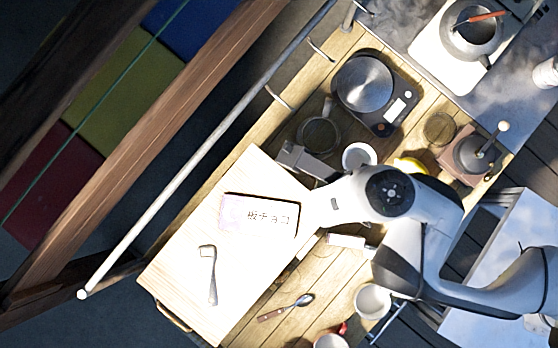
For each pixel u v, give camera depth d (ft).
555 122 8.378
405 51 5.961
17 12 8.454
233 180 5.105
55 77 2.541
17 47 8.439
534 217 6.201
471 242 8.331
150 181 8.385
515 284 3.672
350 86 5.852
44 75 2.541
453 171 5.765
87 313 8.333
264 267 5.084
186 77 4.239
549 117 8.380
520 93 5.950
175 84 4.238
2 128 2.535
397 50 5.962
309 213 5.097
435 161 5.901
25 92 2.539
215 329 5.069
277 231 5.059
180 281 5.081
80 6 2.550
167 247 5.089
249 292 5.078
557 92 5.951
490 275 6.184
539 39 5.966
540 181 8.355
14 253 8.356
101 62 2.603
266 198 5.101
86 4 2.550
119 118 6.542
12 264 8.351
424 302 7.535
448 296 3.627
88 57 2.544
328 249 5.907
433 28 5.735
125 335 8.324
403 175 3.460
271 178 5.105
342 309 5.890
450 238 3.625
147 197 8.379
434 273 3.600
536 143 8.370
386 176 3.457
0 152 2.532
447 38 5.404
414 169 5.698
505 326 6.169
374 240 5.909
